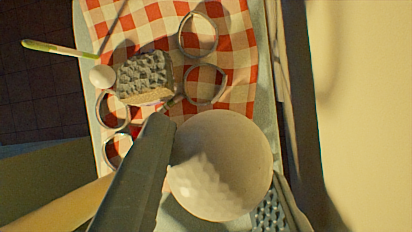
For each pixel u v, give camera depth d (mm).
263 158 78
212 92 387
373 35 176
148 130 76
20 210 796
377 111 184
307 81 450
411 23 132
